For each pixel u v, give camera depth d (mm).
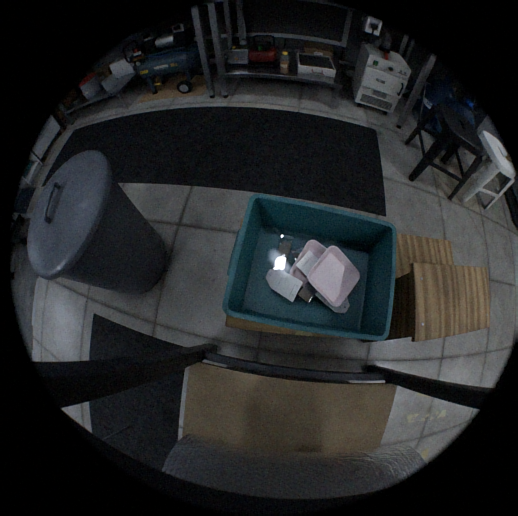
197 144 1177
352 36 1039
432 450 665
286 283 649
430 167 1162
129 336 883
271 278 678
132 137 1228
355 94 1226
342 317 654
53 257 403
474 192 963
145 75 1164
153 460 688
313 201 1068
